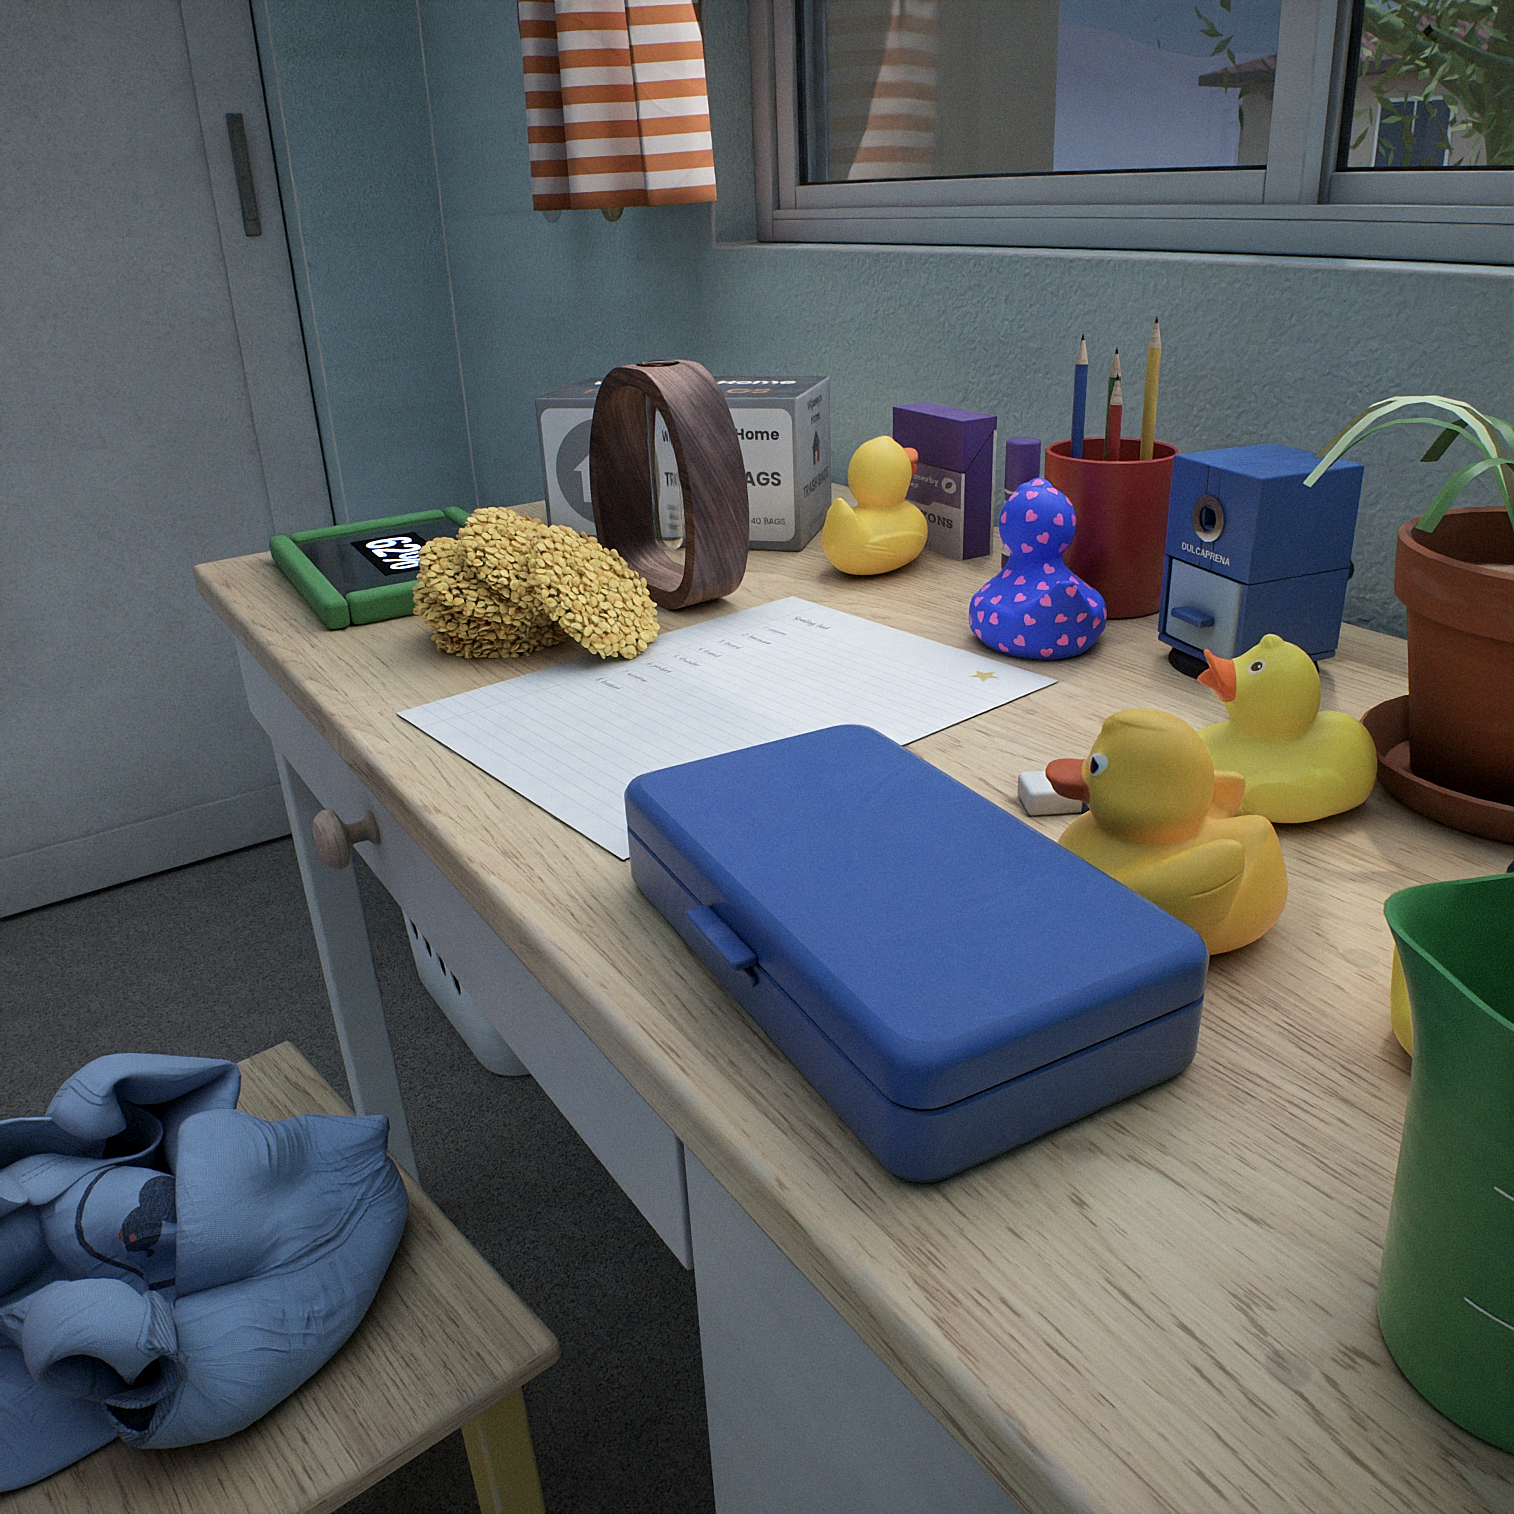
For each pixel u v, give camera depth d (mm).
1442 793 483
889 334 1035
